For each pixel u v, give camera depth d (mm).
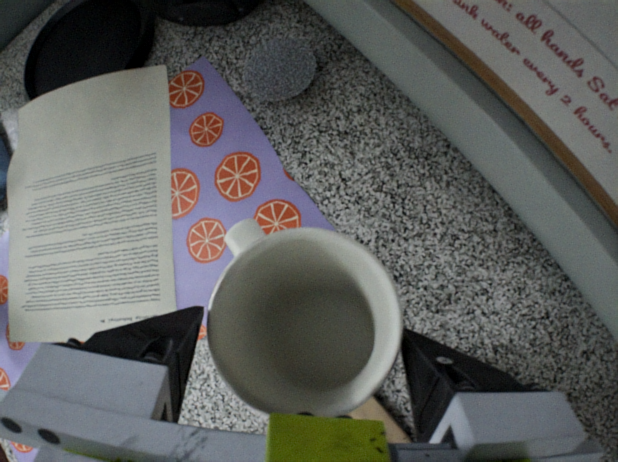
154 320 156
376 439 93
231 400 348
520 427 112
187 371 156
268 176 383
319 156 381
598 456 114
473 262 342
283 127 393
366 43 371
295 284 249
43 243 408
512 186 318
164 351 136
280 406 166
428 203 358
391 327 170
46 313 391
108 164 413
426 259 349
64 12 458
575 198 263
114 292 383
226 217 382
